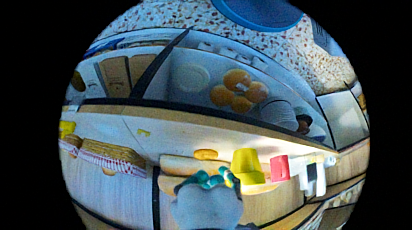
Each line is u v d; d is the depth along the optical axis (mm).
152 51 300
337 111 934
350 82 478
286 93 514
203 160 370
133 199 462
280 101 507
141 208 459
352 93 457
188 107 207
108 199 381
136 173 318
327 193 781
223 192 121
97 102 138
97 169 413
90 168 383
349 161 757
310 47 472
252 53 601
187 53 343
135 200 465
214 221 96
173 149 300
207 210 105
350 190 425
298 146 288
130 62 285
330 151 424
